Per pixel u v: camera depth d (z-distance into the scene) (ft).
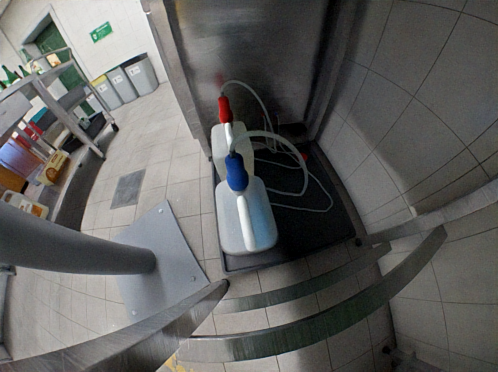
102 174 2.517
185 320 0.401
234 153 0.697
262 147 2.515
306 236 1.543
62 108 1.357
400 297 0.818
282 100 1.840
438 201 0.563
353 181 1.758
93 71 3.653
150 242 1.643
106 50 3.207
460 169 0.349
